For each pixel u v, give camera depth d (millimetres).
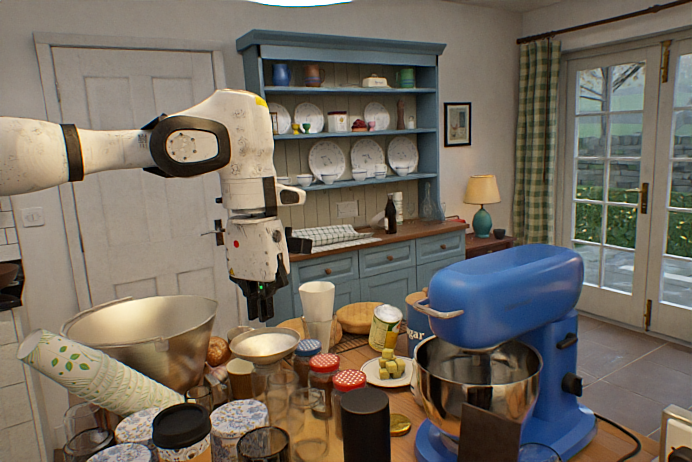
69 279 2376
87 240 2356
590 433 848
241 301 2813
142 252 2500
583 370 2970
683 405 2539
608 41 3260
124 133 770
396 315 1253
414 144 3355
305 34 2568
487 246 3411
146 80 2398
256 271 761
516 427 647
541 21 3669
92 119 2305
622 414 2488
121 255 2449
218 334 2794
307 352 1000
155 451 783
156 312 1226
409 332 1212
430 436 851
